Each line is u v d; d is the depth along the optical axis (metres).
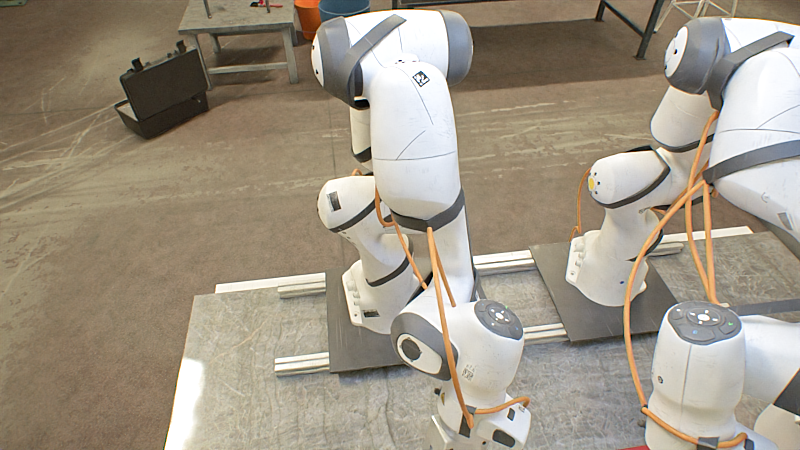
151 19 4.332
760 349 0.550
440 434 0.706
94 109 3.278
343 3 3.381
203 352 1.134
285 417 1.022
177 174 2.774
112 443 1.712
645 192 0.928
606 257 1.103
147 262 2.307
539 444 0.977
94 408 1.803
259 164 2.830
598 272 1.140
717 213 2.496
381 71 0.602
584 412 1.022
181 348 1.977
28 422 1.769
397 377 1.083
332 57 0.614
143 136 3.004
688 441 0.533
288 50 3.312
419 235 2.411
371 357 1.078
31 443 1.716
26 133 3.085
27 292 2.189
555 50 3.811
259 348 1.139
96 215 2.541
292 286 1.236
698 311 0.544
